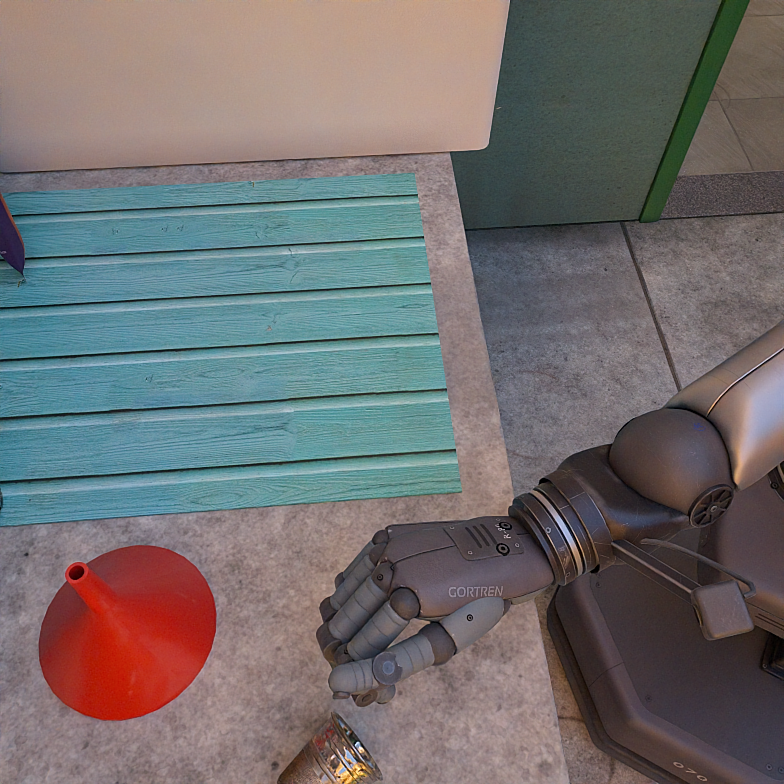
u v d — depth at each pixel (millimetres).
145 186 785
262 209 769
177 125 763
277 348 675
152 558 547
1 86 712
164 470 609
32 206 768
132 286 712
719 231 1925
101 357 668
